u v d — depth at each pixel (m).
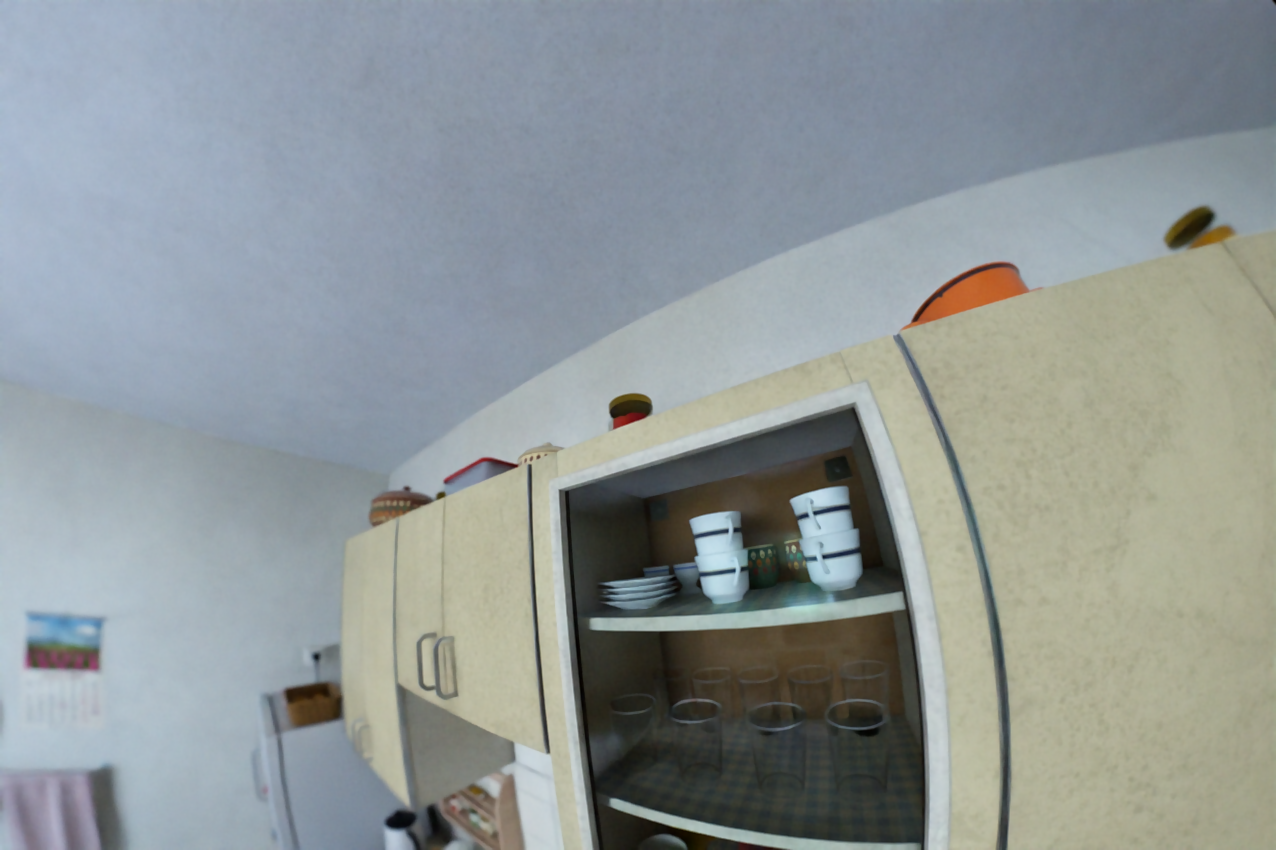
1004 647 0.140
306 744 0.657
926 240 0.448
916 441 0.203
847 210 0.503
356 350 0.740
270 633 0.967
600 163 0.428
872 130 0.344
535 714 0.346
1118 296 0.109
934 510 0.188
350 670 0.774
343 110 0.258
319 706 0.748
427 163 0.374
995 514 0.162
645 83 0.313
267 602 0.995
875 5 0.172
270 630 0.971
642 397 0.548
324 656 1.108
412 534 0.622
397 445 1.339
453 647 0.465
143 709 0.461
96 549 0.467
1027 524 0.147
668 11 0.222
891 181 0.426
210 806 0.503
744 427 0.280
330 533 1.320
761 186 0.473
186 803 0.440
